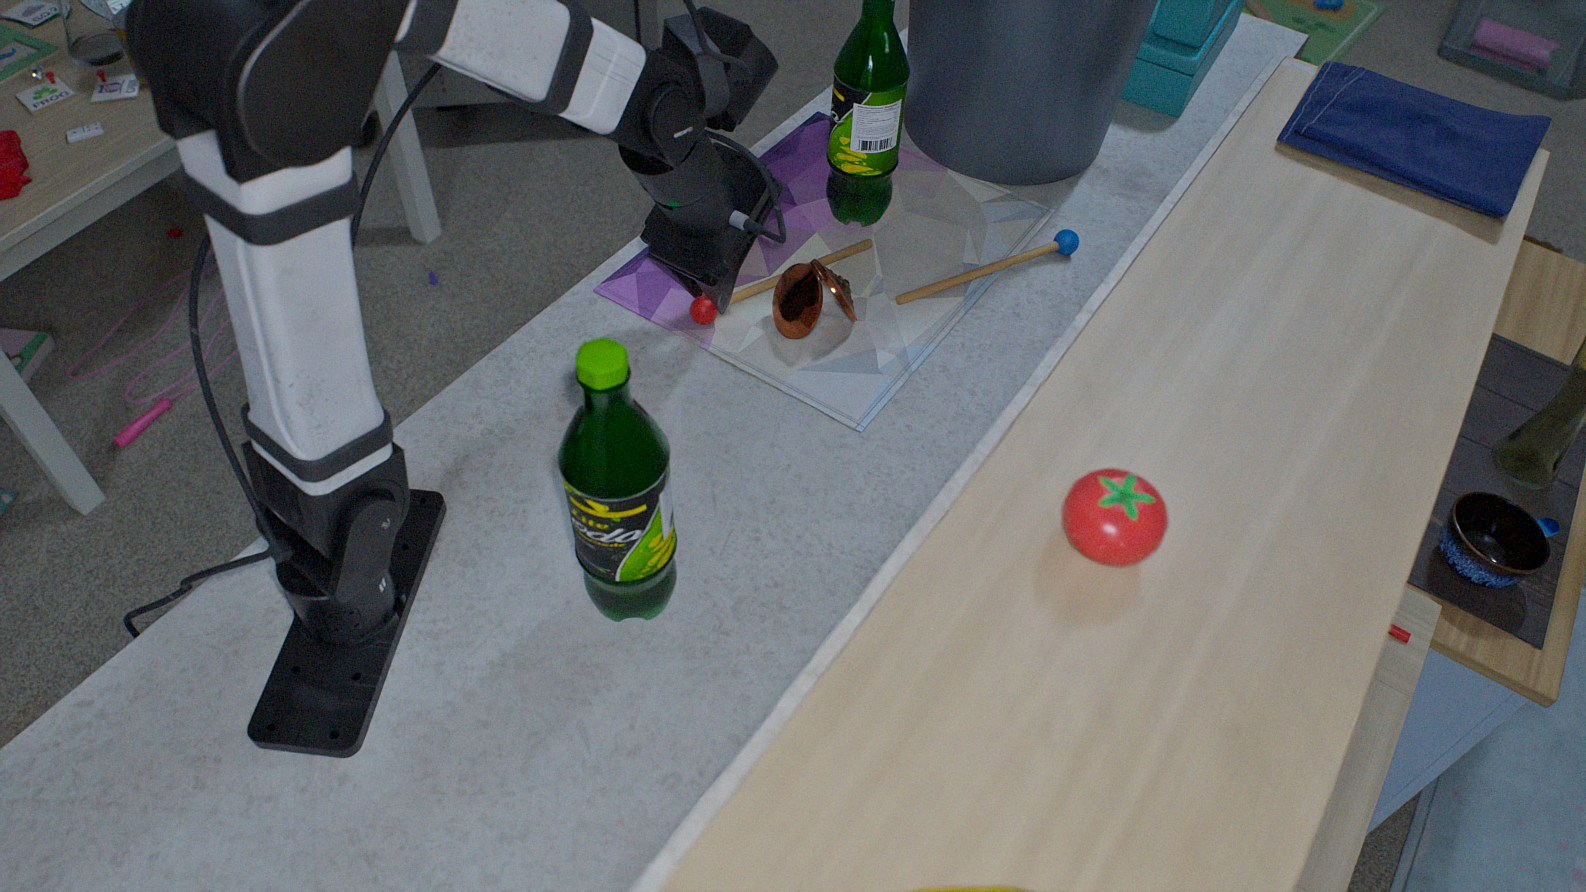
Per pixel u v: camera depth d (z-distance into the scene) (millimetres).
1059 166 1032
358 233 2149
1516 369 1329
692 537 761
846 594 735
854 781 410
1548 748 1505
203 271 2061
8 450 1757
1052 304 934
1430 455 529
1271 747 424
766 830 396
